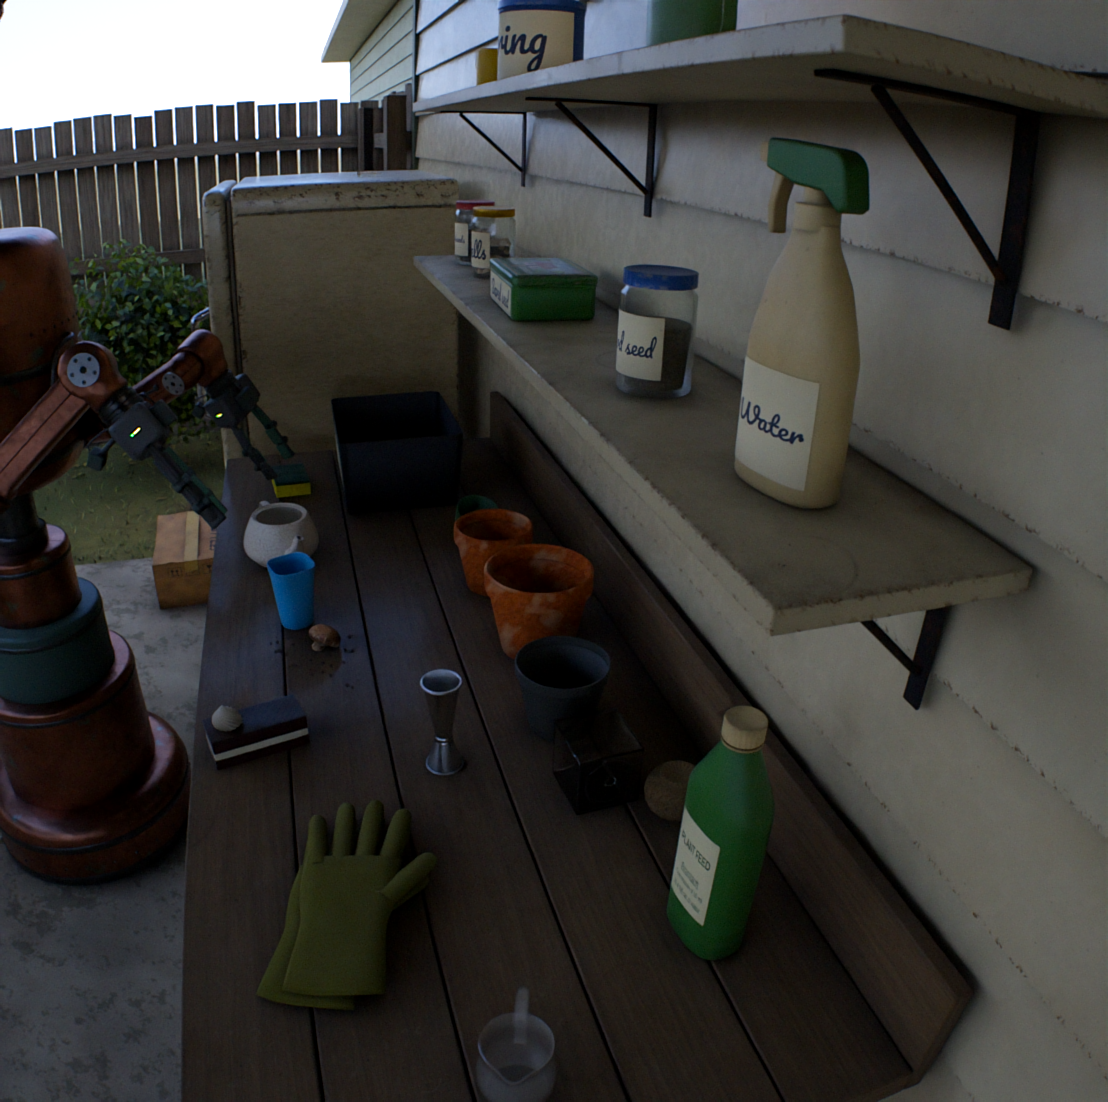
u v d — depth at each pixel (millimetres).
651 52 541
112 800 1794
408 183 1964
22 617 1621
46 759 1682
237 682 1136
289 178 2167
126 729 1809
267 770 982
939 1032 611
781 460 599
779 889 841
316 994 690
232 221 1882
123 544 3367
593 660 1083
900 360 662
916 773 686
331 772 987
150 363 3596
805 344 559
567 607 1143
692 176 963
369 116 4046
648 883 851
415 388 2185
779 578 512
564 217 1448
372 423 1847
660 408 807
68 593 1691
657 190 1056
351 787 966
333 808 933
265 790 951
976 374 581
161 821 1861
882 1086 630
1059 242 480
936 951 635
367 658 1203
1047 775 532
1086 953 496
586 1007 714
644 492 650
